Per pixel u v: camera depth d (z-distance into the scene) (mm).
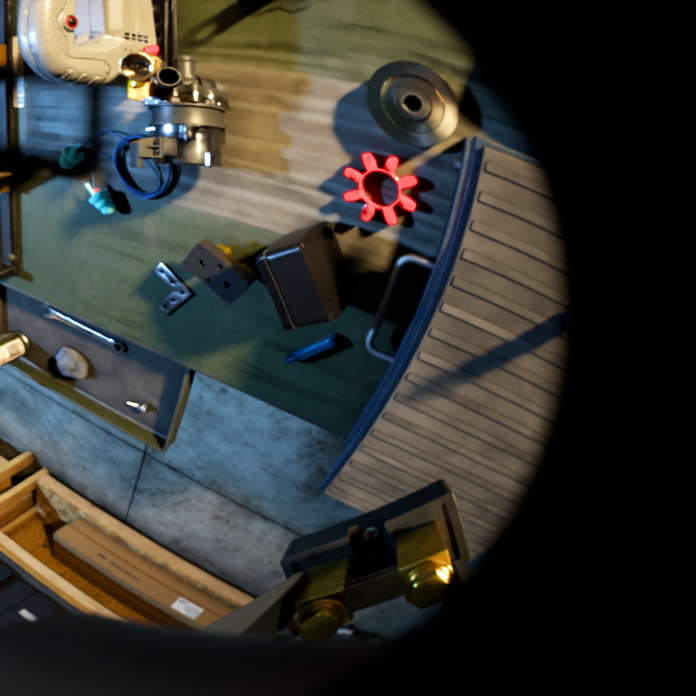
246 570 1505
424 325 262
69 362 852
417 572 80
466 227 207
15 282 834
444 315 241
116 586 1800
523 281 181
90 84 399
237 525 1450
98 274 677
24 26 334
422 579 75
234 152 442
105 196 576
